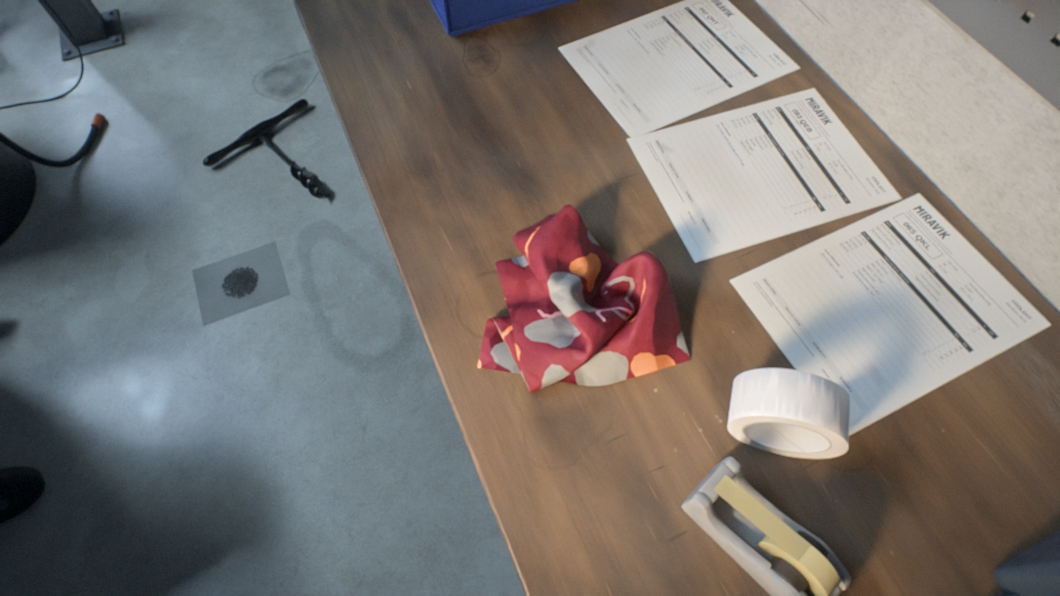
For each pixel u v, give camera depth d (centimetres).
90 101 213.3
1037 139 66.2
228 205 190.5
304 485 148.7
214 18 234.2
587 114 86.3
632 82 89.0
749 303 71.2
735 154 82.1
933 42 73.2
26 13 237.0
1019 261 73.1
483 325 70.4
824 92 87.8
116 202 191.6
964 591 56.5
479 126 85.4
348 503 146.6
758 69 90.0
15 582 139.0
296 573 139.2
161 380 162.5
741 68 90.2
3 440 155.1
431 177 81.1
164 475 150.3
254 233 185.2
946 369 66.9
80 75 212.4
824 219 76.8
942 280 72.3
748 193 78.9
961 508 60.0
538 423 64.7
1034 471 61.6
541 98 87.9
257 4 238.0
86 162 199.8
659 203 78.5
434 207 78.7
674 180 80.0
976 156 73.3
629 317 68.3
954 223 76.4
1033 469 61.7
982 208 75.0
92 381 162.6
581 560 58.1
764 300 71.3
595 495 61.0
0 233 182.3
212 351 166.4
